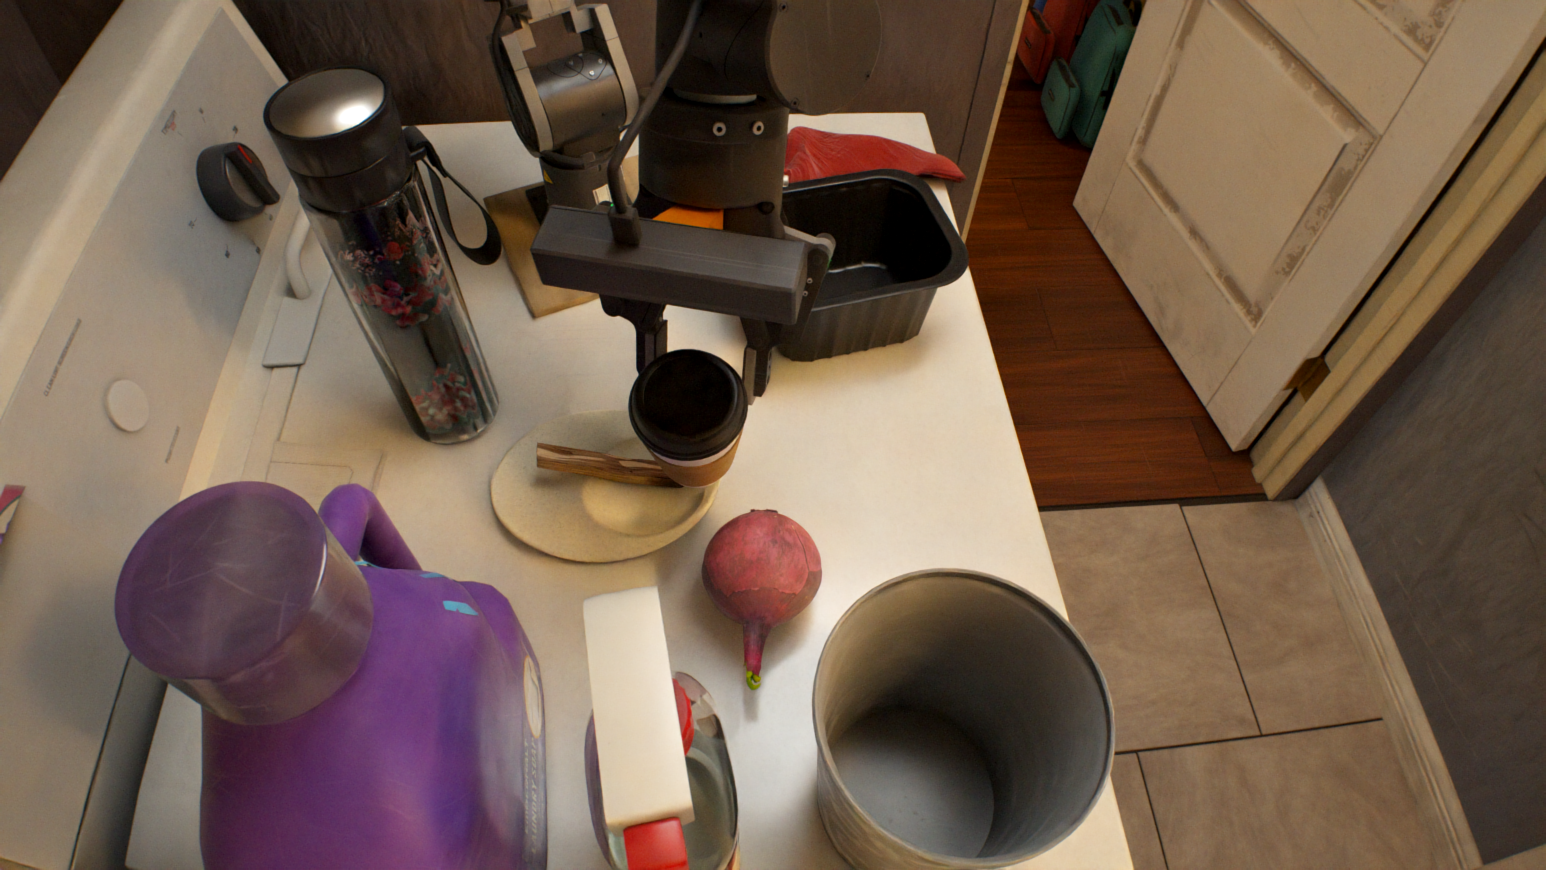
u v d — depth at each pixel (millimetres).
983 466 640
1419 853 1344
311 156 421
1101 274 2071
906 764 514
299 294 692
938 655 475
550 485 600
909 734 524
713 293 401
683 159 420
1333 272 1430
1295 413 1631
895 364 691
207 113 656
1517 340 1186
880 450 644
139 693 470
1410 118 1217
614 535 568
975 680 479
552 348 685
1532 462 1169
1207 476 1755
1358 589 1544
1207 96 1642
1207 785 1407
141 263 569
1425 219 1350
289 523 281
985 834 493
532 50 834
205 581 268
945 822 496
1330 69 1341
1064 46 2372
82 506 492
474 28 809
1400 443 1440
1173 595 1602
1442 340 1333
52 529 430
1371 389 1432
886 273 746
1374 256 1339
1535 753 1160
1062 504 1704
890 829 493
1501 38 1044
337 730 304
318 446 618
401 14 788
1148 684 1504
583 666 543
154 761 464
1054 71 2284
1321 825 1371
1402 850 1347
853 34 362
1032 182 2252
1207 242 1736
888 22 843
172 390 582
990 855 445
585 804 496
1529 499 1177
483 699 374
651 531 587
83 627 439
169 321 588
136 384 545
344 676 297
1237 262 1661
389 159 447
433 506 602
